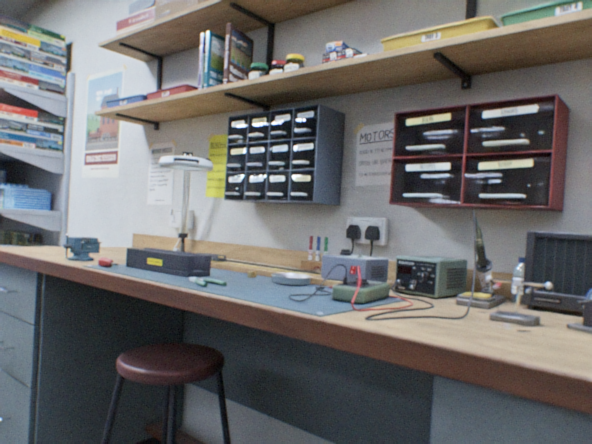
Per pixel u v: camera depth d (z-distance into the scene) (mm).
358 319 875
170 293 1125
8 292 1720
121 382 1408
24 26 2714
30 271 1684
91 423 1814
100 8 2733
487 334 811
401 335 764
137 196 2438
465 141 1221
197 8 1769
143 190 2405
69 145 2891
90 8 2808
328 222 1673
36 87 2775
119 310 1880
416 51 1206
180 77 2237
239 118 1797
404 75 1397
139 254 1438
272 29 1851
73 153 2891
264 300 1006
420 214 1455
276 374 1766
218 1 1696
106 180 2637
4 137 2648
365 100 1591
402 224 1492
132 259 1459
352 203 1612
